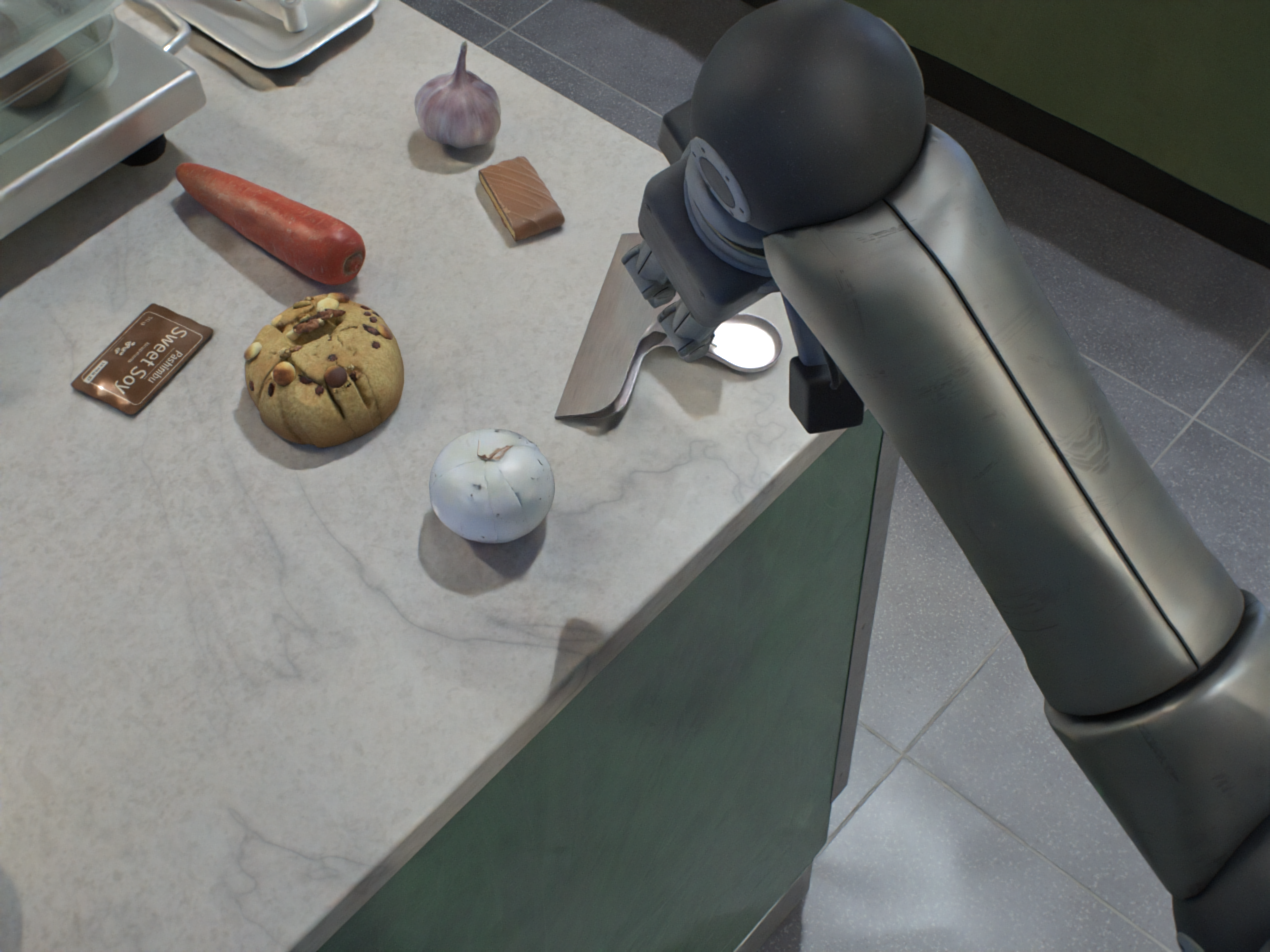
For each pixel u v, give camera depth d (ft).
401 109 3.426
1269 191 6.375
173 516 2.779
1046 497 1.552
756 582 3.075
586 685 2.623
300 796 2.438
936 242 1.514
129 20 3.664
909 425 1.579
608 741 2.915
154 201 3.281
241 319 3.064
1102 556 1.561
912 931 4.998
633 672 2.826
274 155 3.353
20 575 2.716
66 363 3.013
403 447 2.851
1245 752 1.567
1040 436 1.541
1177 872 1.630
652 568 2.667
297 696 2.546
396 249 3.163
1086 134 6.900
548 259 3.127
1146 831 1.634
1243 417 6.195
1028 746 5.372
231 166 3.337
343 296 2.927
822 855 5.166
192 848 2.393
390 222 3.211
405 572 2.684
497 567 2.682
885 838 5.192
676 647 2.926
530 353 2.976
